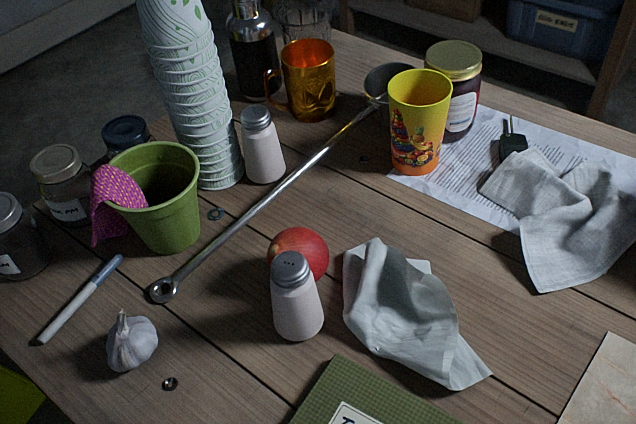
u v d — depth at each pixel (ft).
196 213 2.385
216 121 2.423
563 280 2.206
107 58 8.825
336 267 2.333
